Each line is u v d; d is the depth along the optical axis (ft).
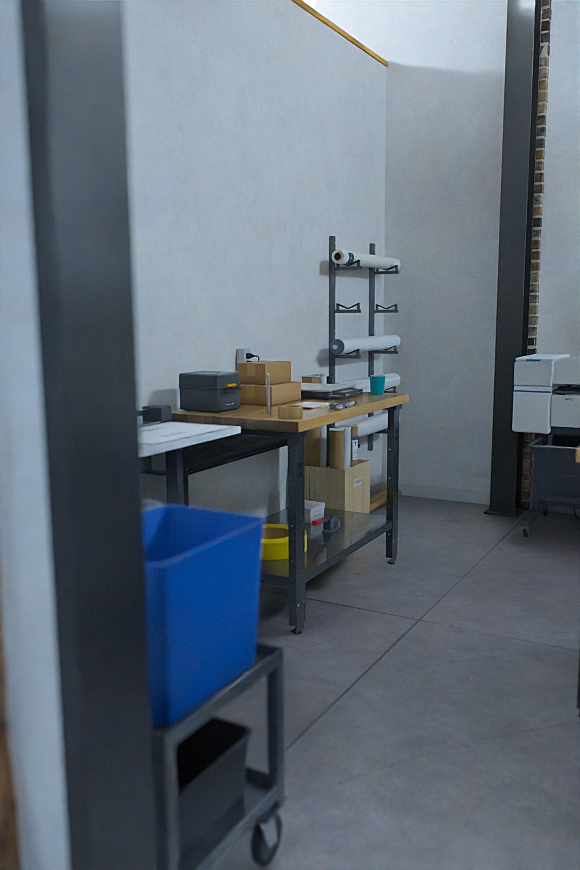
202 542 6.041
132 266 3.974
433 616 11.336
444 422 18.182
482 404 17.679
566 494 14.520
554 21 15.818
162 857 4.878
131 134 10.540
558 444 15.758
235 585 5.463
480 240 17.174
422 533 15.617
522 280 16.088
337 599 12.041
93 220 3.712
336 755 7.785
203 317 12.272
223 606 5.359
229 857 6.333
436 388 18.158
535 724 8.342
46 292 3.587
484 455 17.826
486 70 16.599
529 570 13.326
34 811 4.239
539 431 15.085
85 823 3.987
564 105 15.951
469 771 7.496
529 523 15.121
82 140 3.613
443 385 18.065
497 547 14.647
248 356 13.102
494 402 16.738
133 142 10.586
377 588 12.509
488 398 17.592
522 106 15.603
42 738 4.118
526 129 15.629
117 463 3.984
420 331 18.150
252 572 5.648
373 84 17.111
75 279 3.639
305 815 6.857
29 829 4.284
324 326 15.915
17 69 3.531
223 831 5.649
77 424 3.719
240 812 5.863
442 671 9.593
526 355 16.839
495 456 16.896
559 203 16.267
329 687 9.204
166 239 11.343
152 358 11.265
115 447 3.962
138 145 10.677
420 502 18.179
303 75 14.433
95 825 4.041
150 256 11.063
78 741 3.923
